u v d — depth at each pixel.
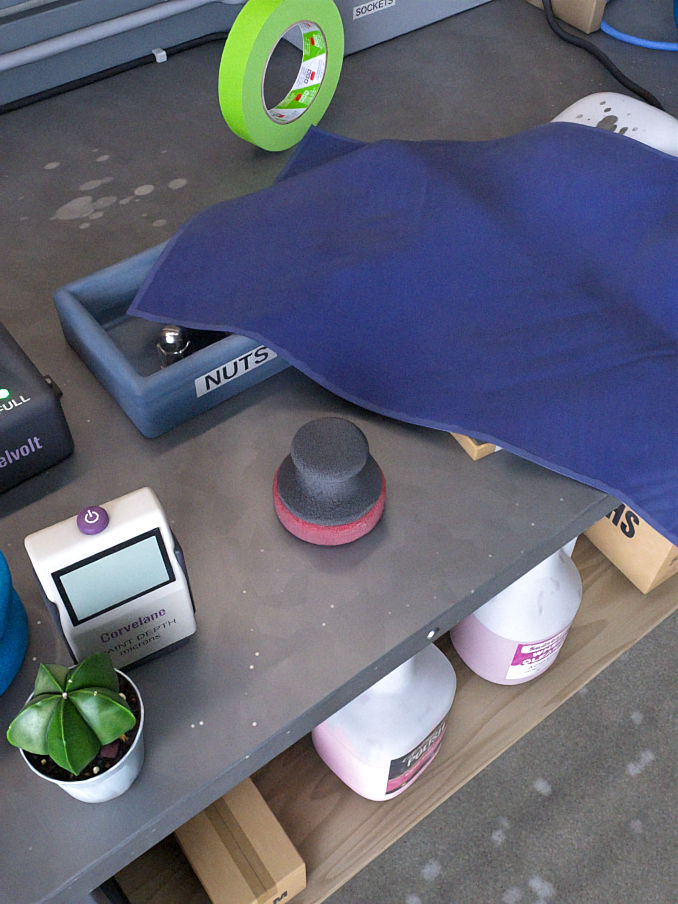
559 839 1.273
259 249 0.604
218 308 0.574
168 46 0.853
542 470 0.548
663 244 0.629
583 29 0.886
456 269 0.615
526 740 1.362
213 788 0.440
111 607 0.413
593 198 0.659
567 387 0.569
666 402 0.572
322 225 0.625
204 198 0.716
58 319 0.628
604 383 0.572
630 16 0.910
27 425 0.507
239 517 0.525
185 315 0.575
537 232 0.654
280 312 0.566
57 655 0.470
